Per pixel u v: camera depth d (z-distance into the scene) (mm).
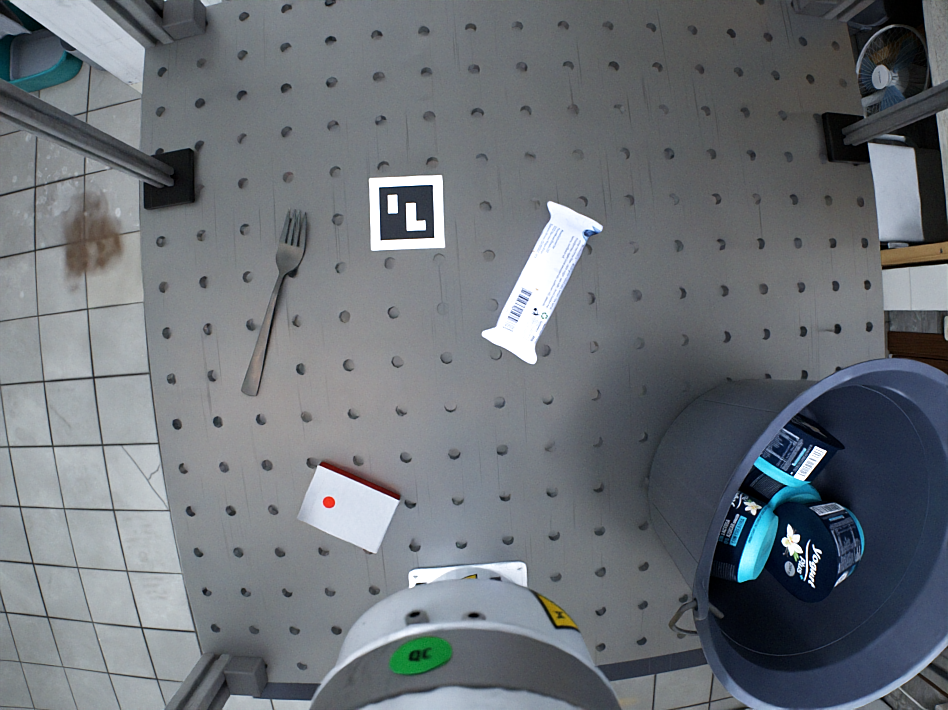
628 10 550
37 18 847
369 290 569
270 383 574
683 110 560
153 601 1485
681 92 558
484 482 587
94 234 1396
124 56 1079
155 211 556
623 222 569
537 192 564
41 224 1388
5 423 1434
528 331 560
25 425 1435
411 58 550
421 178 561
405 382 577
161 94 546
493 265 570
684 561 460
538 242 555
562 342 577
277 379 574
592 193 566
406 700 88
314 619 596
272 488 583
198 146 560
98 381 1430
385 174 560
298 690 607
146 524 1466
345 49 548
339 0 542
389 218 563
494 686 91
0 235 1386
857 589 477
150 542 1470
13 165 1370
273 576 591
